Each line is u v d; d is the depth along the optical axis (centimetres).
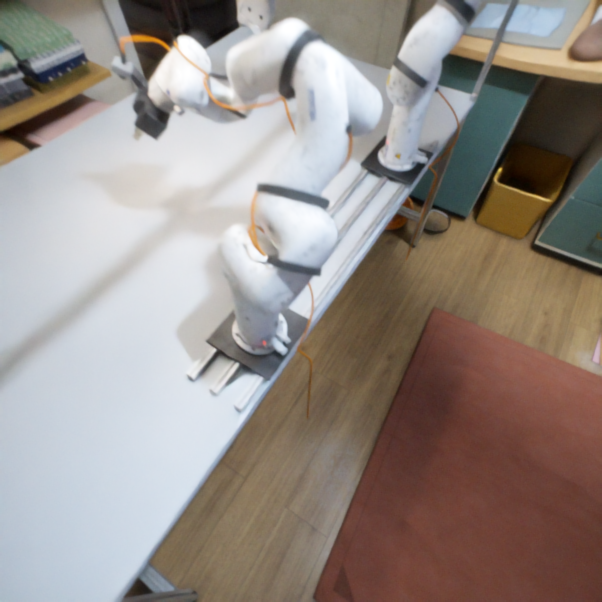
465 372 180.5
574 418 170.3
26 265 106.2
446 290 206.8
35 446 81.1
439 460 159.3
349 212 119.9
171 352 92.7
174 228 114.7
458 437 164.5
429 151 133.5
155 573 120.8
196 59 82.0
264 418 167.7
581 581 141.7
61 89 146.3
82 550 71.9
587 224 194.8
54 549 72.1
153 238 112.4
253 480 154.6
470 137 193.7
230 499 150.9
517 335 192.7
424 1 212.5
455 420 168.3
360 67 167.3
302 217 59.1
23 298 100.4
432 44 91.7
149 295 101.6
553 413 171.2
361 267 214.4
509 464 159.3
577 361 185.8
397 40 215.0
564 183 226.3
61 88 146.7
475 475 156.7
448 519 148.2
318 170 59.8
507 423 168.2
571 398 175.1
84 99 167.5
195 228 114.9
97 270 105.7
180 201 121.0
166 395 87.0
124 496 76.2
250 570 139.3
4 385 88.0
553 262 218.5
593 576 142.8
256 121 144.9
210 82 79.9
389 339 189.9
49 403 85.8
